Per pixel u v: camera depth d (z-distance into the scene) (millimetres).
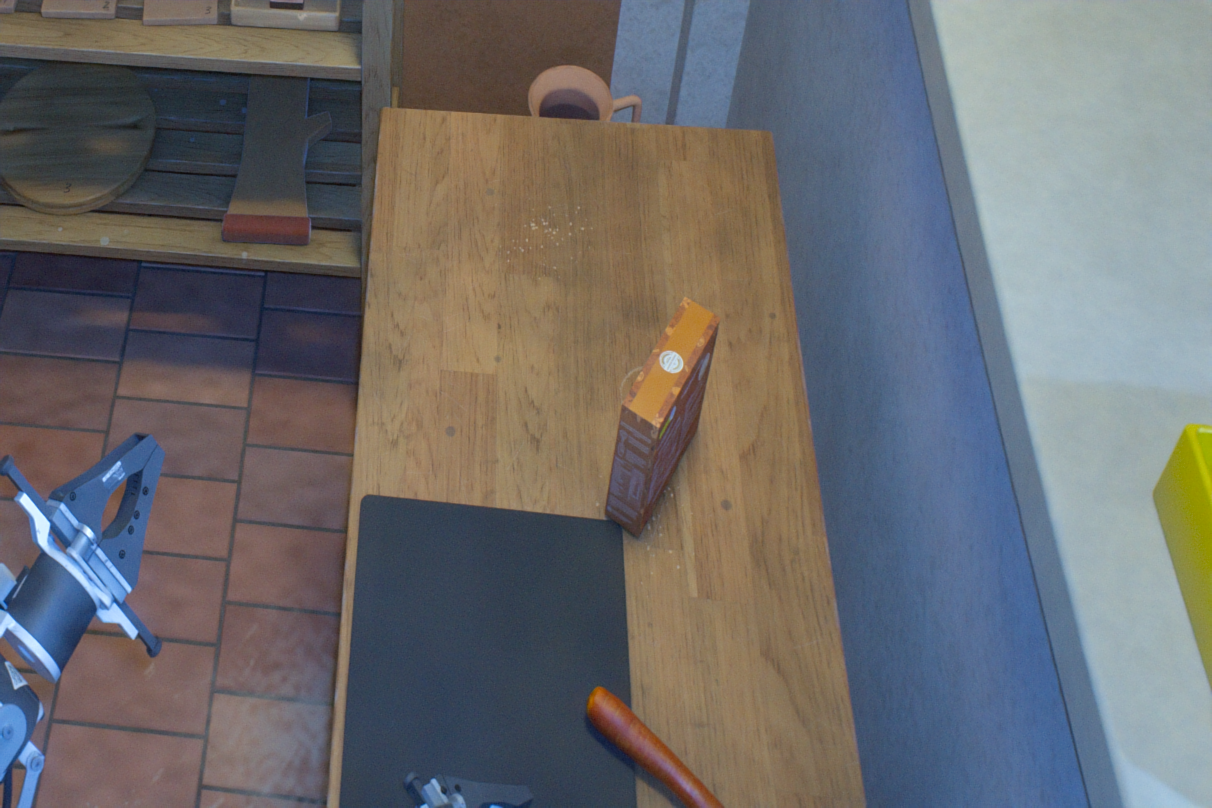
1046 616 1077
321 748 2205
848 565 1666
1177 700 995
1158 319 1163
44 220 2400
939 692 1374
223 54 2114
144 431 2538
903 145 1532
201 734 2229
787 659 1377
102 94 2524
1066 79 1308
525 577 1428
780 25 2109
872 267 1617
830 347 1770
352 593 1430
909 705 1453
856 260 1678
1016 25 1349
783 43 2084
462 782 1190
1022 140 1271
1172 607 1031
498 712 1353
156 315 2680
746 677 1369
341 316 2663
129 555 1157
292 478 2470
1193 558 1021
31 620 1102
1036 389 1131
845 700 1354
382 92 2101
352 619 1411
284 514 2432
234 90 2575
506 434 1526
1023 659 1193
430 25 2539
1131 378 1134
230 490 2463
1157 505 1069
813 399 1837
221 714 2242
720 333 1587
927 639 1408
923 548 1425
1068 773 1111
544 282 1636
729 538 1449
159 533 2423
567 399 1547
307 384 2578
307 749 2206
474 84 2600
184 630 2323
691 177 1714
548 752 1331
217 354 2624
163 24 2152
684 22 2440
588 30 2504
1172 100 1289
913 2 1425
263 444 2514
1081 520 1069
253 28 2142
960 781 1319
